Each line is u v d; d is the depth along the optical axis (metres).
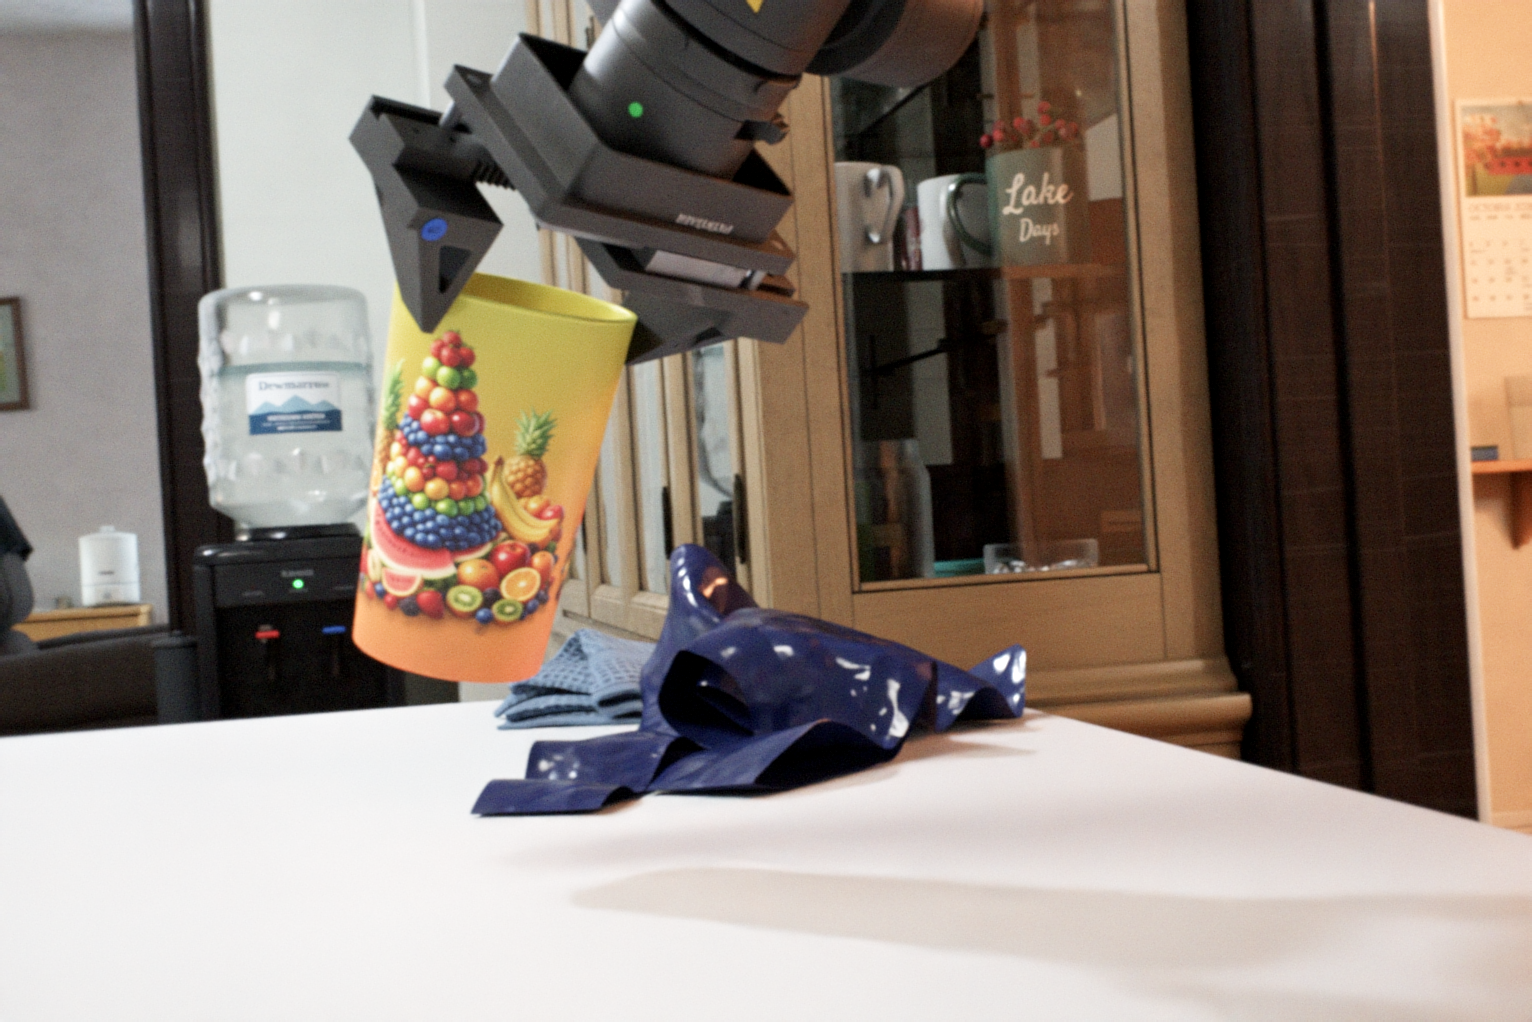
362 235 3.476
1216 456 1.551
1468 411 3.917
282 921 0.597
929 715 0.954
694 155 0.581
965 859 0.632
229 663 3.110
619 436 2.199
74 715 4.271
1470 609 1.527
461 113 0.594
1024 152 1.574
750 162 0.631
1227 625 1.550
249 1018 0.476
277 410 3.049
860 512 1.556
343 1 3.476
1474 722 1.526
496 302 0.607
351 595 3.038
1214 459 1.555
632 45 0.571
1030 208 1.574
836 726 0.857
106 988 0.519
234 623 3.112
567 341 0.616
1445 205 1.527
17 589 4.508
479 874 0.658
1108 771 0.815
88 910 0.635
